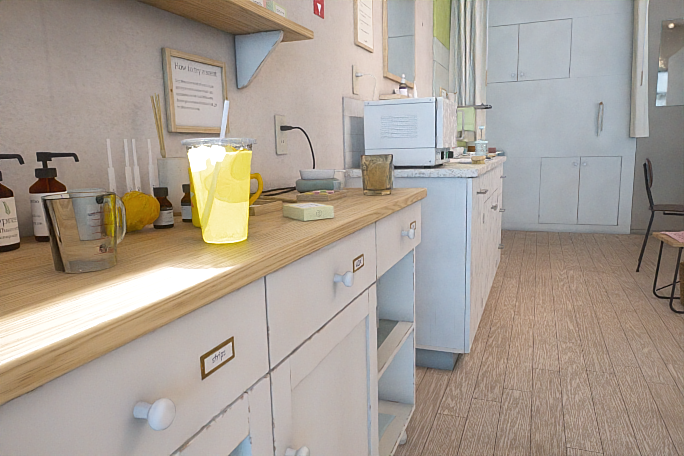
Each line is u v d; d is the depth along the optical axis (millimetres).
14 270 575
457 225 2015
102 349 393
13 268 585
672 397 1873
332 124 2003
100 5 937
